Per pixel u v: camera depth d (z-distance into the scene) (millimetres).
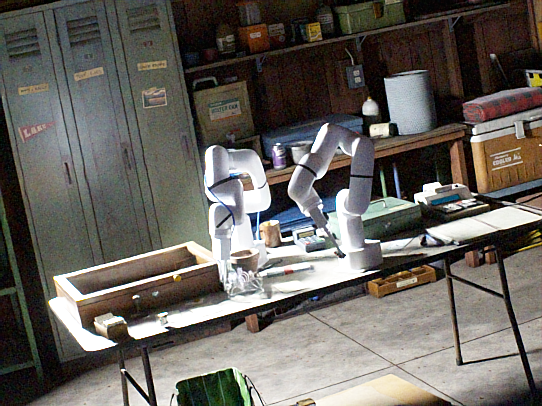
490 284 6052
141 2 5696
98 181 5728
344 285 4024
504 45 7066
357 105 6769
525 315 5491
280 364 5457
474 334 5375
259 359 5575
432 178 6999
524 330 5298
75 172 5685
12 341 6001
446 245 4226
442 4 6811
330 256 4364
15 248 6131
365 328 5742
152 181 5824
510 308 4431
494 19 7021
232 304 3986
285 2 6533
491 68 7053
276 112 6602
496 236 4218
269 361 5524
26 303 5676
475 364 5010
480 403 4593
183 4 6340
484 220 4421
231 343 5878
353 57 6664
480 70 7027
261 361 5543
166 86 5791
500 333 5322
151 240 5861
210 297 4114
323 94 6688
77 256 5736
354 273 4091
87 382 5660
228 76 6478
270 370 5402
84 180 5705
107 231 5774
